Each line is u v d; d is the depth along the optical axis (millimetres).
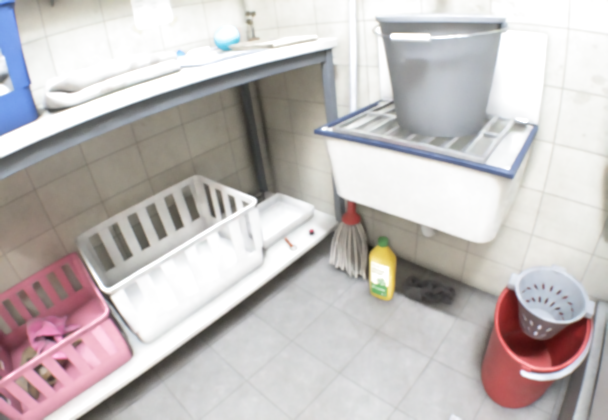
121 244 1203
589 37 583
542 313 824
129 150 1138
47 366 649
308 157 1463
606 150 662
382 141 752
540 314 823
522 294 825
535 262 933
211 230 951
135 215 1221
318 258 1416
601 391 524
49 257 995
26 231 916
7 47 461
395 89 731
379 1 917
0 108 489
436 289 1123
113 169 1110
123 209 1178
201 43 1222
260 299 1245
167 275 884
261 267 1163
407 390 854
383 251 1067
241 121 1480
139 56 669
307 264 1391
